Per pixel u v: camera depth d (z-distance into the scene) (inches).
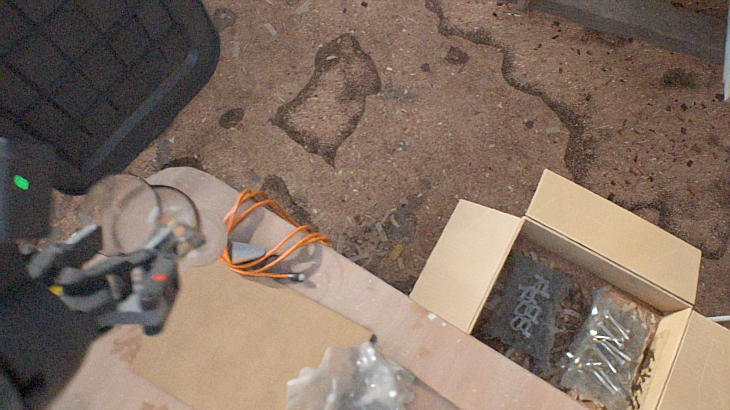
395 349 28.31
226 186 31.03
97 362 27.80
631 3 68.03
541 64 67.89
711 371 31.29
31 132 45.68
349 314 28.84
